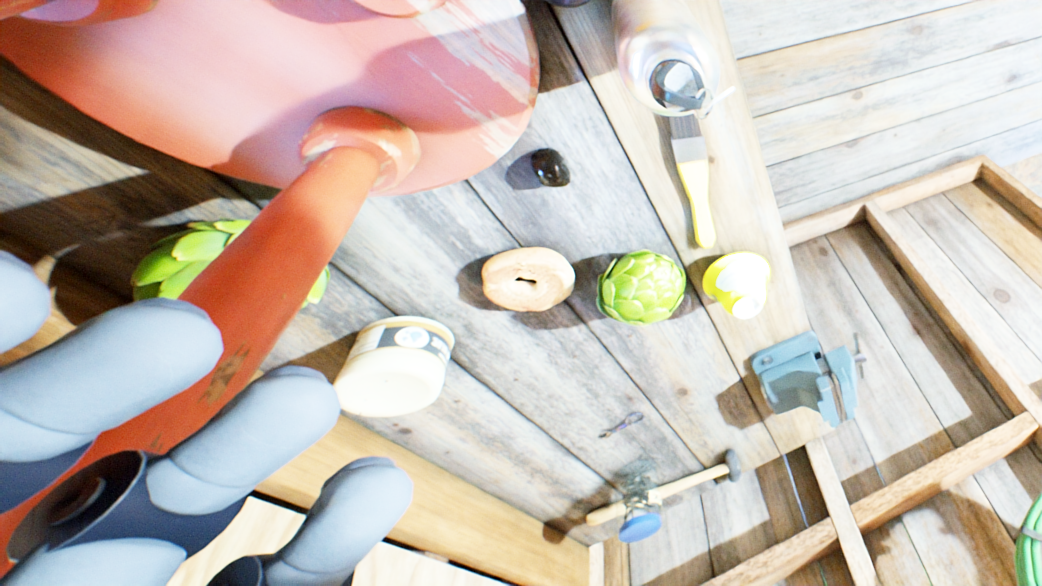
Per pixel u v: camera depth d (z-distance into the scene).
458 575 0.661
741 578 0.954
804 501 1.134
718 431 0.944
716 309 0.736
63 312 0.377
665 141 0.539
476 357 0.606
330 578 0.072
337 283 0.485
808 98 1.532
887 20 1.484
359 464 0.078
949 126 1.865
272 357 0.502
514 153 0.481
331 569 0.072
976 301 1.548
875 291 1.621
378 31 0.359
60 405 0.059
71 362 0.059
